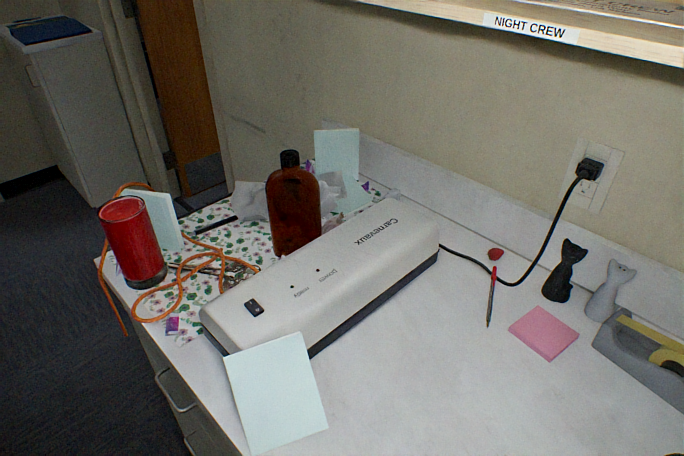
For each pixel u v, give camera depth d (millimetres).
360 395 603
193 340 679
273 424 545
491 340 675
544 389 607
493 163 818
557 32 367
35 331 1839
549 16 386
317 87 1094
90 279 2091
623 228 693
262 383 545
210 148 2587
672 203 625
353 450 543
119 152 2383
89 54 2071
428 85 849
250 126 1422
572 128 685
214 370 636
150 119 2306
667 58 320
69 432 1488
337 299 631
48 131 2415
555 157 725
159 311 726
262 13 1125
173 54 2190
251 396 541
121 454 1430
